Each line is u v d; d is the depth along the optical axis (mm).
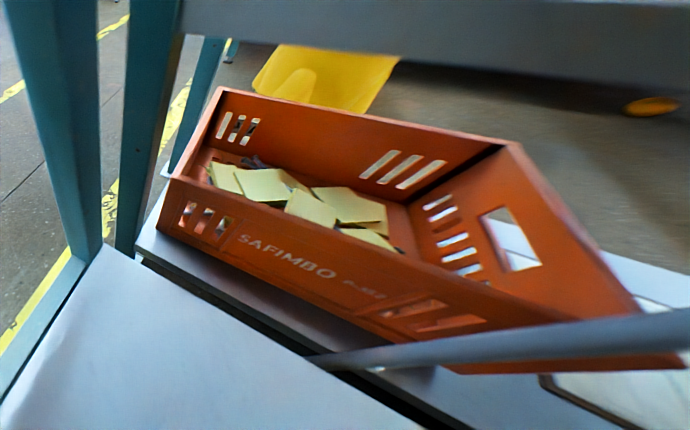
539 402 280
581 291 227
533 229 275
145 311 298
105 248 359
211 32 168
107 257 349
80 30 133
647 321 117
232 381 248
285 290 367
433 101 918
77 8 124
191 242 421
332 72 769
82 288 322
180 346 271
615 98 849
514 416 274
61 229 666
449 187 384
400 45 125
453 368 289
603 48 97
